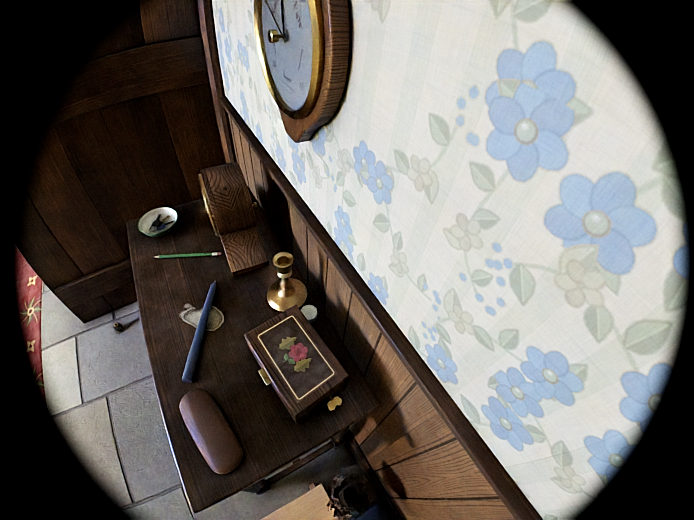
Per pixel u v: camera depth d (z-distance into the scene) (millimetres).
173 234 779
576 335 205
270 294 680
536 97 174
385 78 285
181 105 963
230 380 558
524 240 220
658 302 148
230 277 711
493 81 194
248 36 564
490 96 201
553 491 269
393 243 379
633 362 171
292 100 426
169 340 593
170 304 646
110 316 1358
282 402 544
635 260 155
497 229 238
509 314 257
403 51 252
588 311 192
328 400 549
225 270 722
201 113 1023
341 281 592
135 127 919
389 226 374
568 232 188
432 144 266
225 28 683
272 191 809
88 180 930
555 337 222
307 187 571
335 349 623
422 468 572
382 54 275
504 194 221
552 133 174
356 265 502
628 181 145
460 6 189
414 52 242
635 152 137
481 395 330
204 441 451
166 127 982
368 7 264
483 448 349
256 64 579
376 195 374
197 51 858
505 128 201
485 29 182
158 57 803
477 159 231
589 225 174
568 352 215
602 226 167
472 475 407
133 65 775
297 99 410
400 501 827
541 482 282
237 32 614
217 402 529
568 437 237
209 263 731
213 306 656
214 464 434
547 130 176
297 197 622
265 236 809
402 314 424
